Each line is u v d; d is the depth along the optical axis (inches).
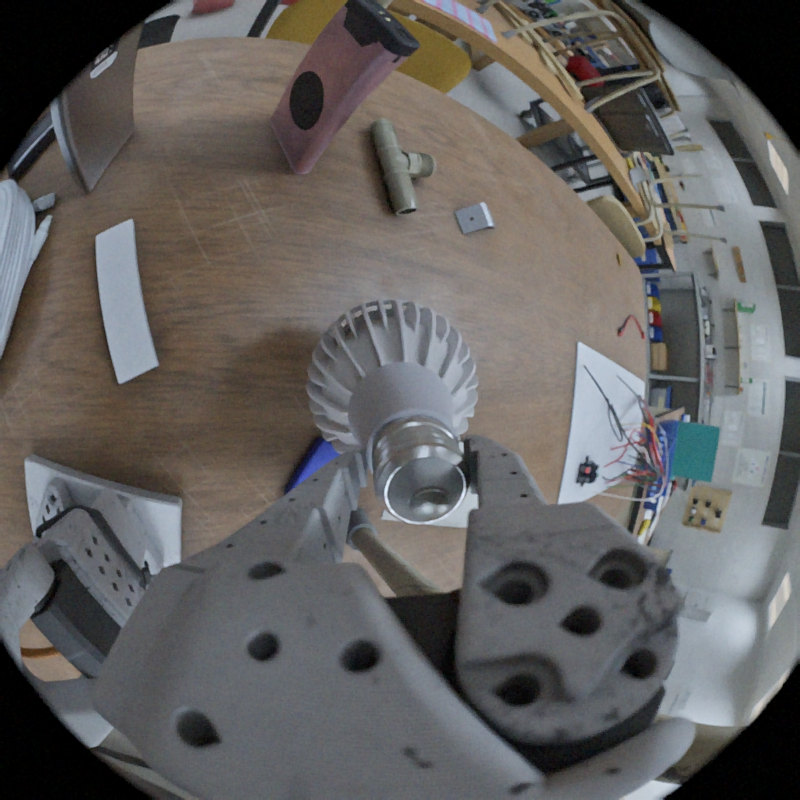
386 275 9.50
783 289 50.26
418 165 8.59
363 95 4.26
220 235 6.47
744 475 77.95
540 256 14.41
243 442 7.56
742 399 81.06
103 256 4.31
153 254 5.47
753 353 73.52
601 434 20.63
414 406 3.76
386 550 6.75
